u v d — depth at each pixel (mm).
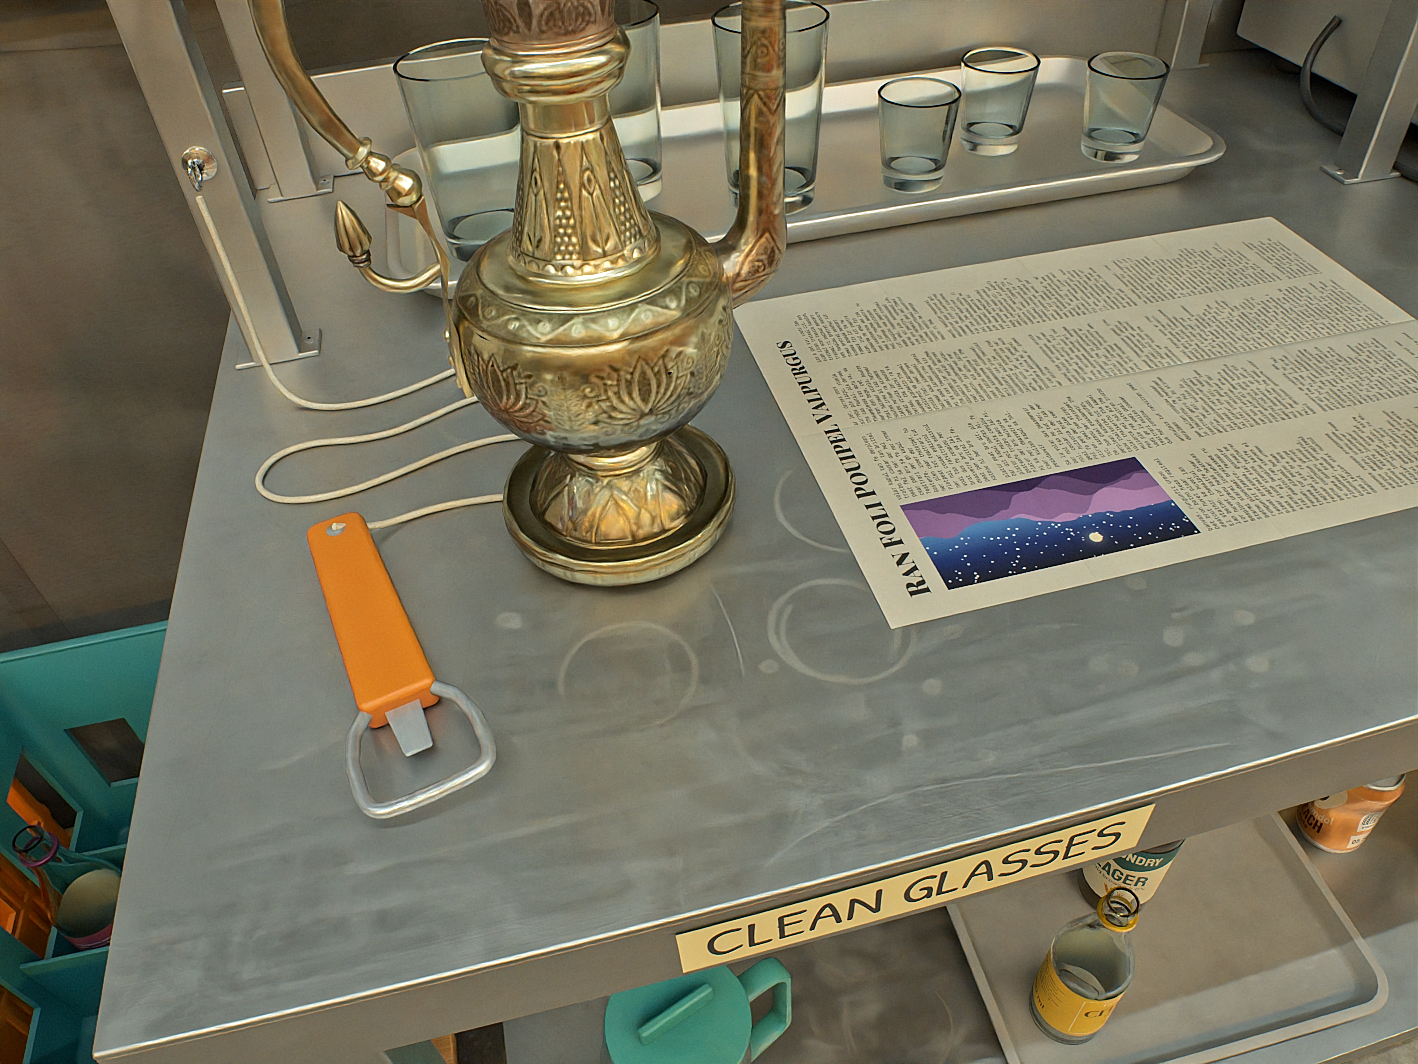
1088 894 957
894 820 314
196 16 678
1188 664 351
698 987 702
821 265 566
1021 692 347
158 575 1002
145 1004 282
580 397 319
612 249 315
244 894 307
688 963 316
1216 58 778
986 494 420
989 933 936
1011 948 924
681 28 681
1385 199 595
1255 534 395
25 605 984
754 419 466
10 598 974
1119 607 372
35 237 752
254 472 458
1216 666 350
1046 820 311
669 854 310
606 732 344
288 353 522
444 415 482
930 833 310
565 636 377
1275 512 403
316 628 386
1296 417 446
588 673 363
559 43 274
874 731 339
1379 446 429
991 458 437
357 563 390
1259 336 494
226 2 583
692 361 328
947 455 440
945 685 351
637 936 296
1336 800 922
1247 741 327
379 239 620
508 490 408
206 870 313
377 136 681
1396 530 393
